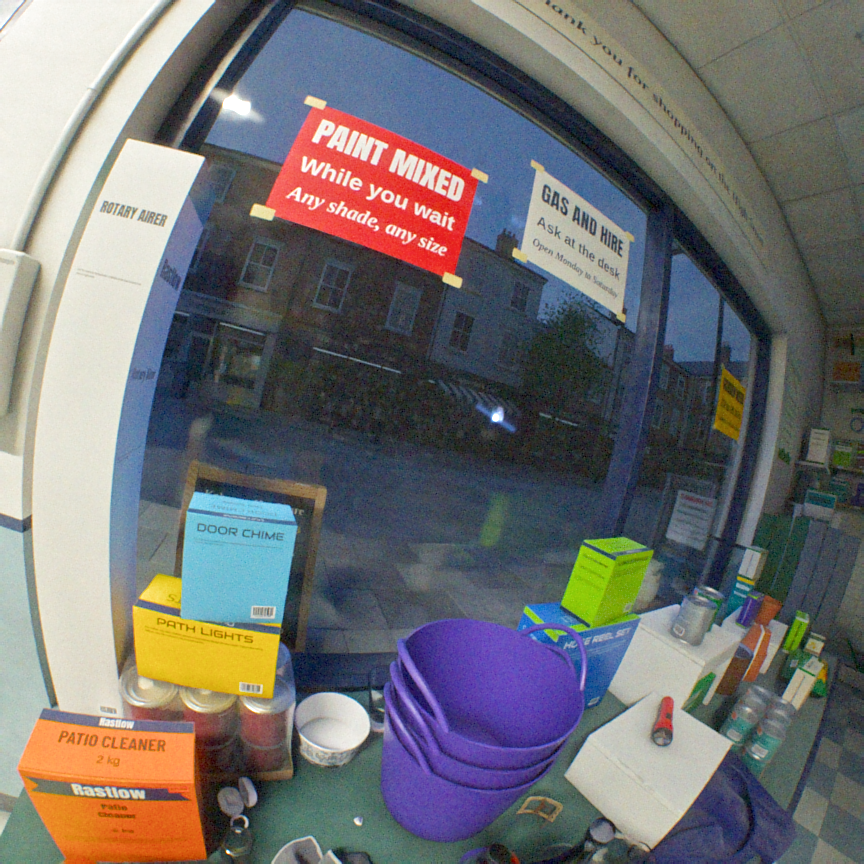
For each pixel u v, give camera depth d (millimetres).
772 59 709
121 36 281
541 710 473
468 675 578
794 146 1039
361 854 286
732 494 1638
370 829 340
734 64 836
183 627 369
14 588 311
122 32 279
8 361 293
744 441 1638
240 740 391
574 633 505
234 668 394
